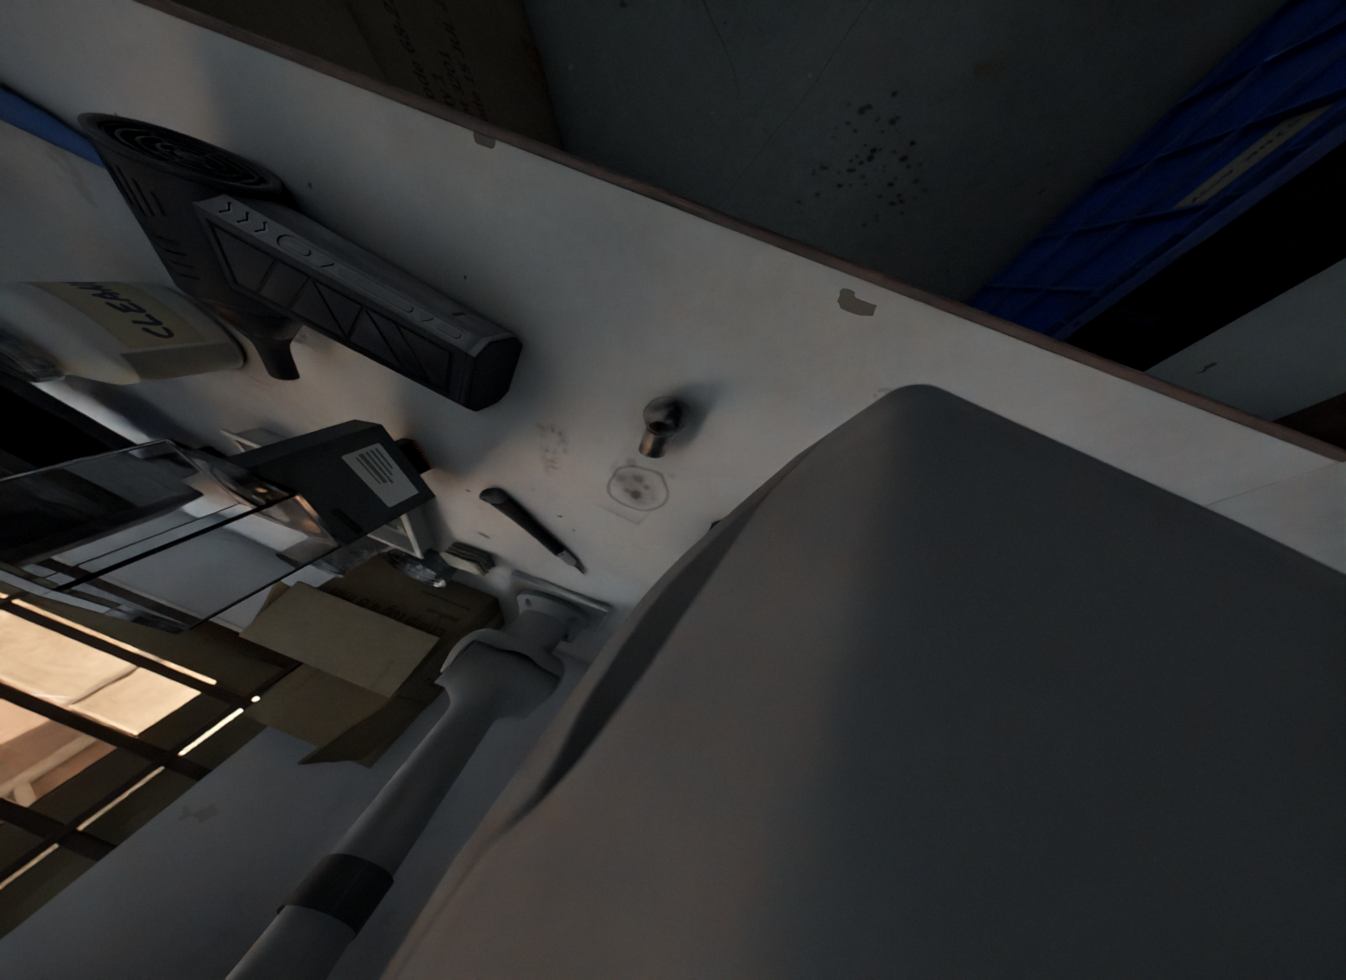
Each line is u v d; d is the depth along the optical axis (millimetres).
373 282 138
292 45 334
